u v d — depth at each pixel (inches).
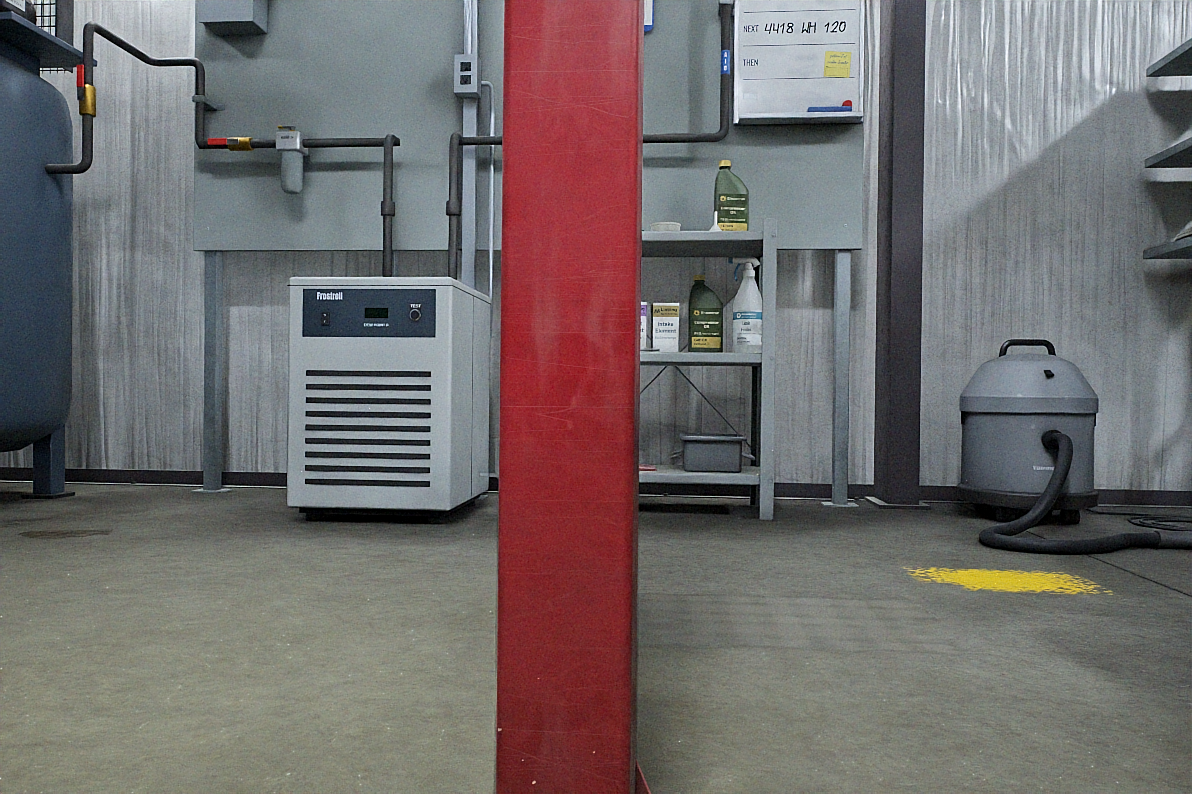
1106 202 107.41
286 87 108.78
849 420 110.68
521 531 18.86
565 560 18.78
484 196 106.69
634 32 18.62
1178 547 76.42
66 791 28.64
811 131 103.22
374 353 84.99
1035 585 61.46
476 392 95.37
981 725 35.27
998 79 108.43
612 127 18.63
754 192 103.85
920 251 101.95
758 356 92.00
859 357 110.44
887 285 104.09
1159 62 102.13
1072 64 107.65
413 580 60.82
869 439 110.40
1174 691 39.62
